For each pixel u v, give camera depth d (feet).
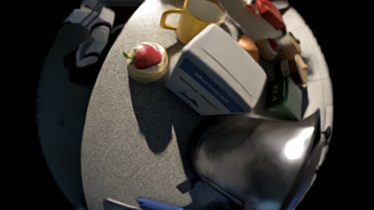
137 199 0.698
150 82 0.768
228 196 0.410
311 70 0.840
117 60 0.754
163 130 0.808
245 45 0.795
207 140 0.656
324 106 0.605
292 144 0.256
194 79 0.469
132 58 0.617
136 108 0.775
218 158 0.511
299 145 0.230
